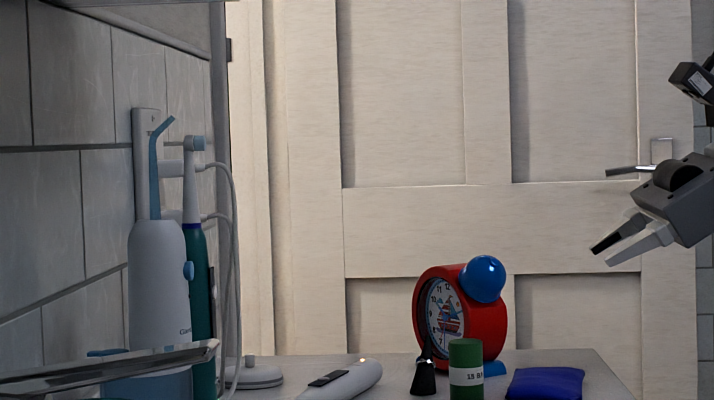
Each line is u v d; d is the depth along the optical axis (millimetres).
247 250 2298
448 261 2224
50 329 742
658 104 2173
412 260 2229
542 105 2205
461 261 2221
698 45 2360
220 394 1072
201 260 867
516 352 1275
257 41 2262
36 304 716
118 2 781
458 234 2219
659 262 2189
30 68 718
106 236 883
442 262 2225
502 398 1056
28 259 704
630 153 2196
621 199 2189
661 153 2173
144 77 1025
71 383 450
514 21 2201
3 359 656
